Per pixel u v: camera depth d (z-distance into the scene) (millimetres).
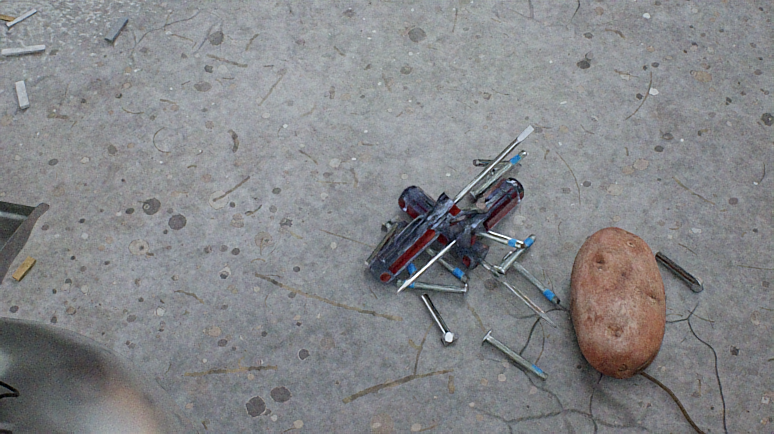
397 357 848
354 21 1031
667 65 1007
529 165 945
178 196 924
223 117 969
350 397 829
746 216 919
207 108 974
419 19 1033
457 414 823
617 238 837
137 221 911
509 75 998
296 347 851
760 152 955
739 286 883
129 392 396
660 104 982
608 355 806
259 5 1041
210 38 1018
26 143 953
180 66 1000
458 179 936
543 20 1034
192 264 889
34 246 897
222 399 827
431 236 861
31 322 417
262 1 1043
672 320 866
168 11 1036
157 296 873
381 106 977
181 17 1032
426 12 1038
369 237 905
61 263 888
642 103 983
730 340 857
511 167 910
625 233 847
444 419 821
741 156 953
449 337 849
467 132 963
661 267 892
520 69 1002
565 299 876
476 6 1043
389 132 962
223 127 963
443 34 1023
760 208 924
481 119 971
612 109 979
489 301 874
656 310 821
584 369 843
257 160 945
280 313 867
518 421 820
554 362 846
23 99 970
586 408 826
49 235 902
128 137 957
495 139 959
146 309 867
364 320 864
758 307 873
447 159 947
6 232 384
